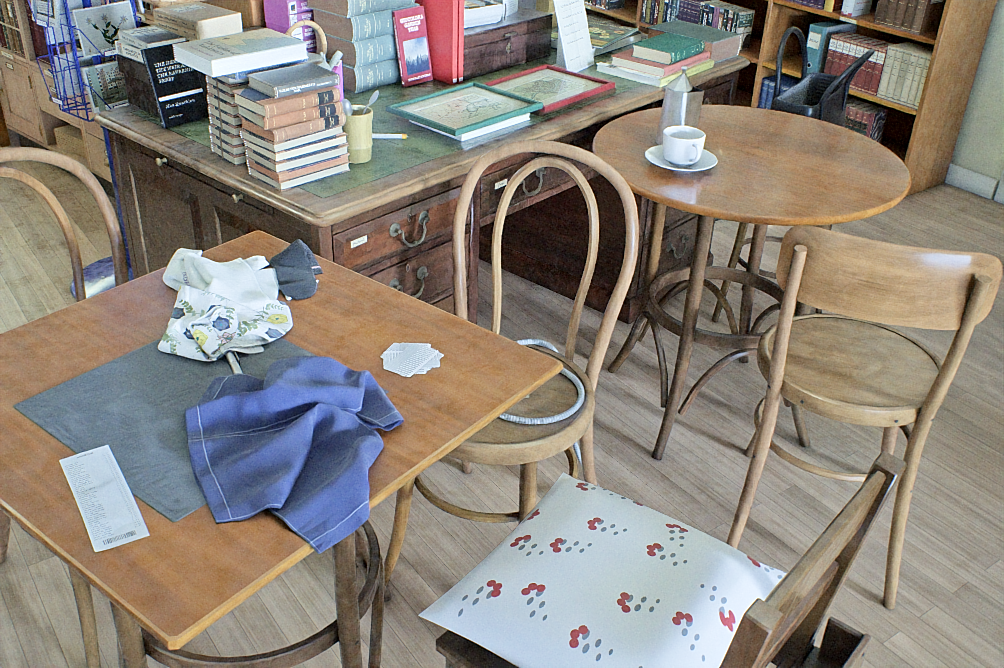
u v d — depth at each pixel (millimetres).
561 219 3195
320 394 1399
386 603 2096
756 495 2445
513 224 3351
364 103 2565
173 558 1170
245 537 1205
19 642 1973
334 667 1947
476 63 2780
